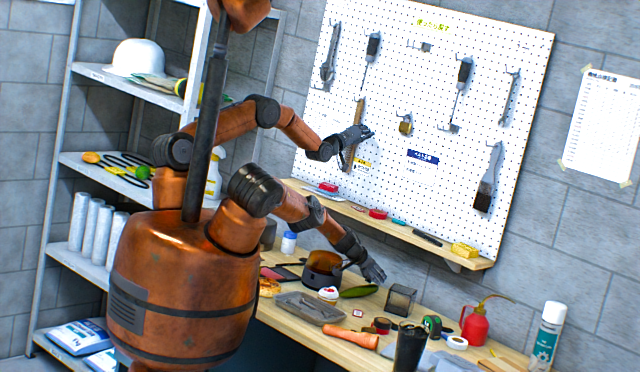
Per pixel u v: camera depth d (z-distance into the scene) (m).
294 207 2.561
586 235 2.765
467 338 2.896
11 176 3.756
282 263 3.262
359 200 3.294
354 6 3.272
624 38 2.664
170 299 2.389
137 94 3.487
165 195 2.582
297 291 2.979
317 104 3.403
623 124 2.676
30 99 3.713
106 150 4.065
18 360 4.016
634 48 2.647
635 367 2.684
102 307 4.304
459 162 3.018
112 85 3.584
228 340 2.516
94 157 3.766
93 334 3.960
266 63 3.592
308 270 3.093
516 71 2.870
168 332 2.411
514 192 2.916
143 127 4.095
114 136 4.074
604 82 2.708
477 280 3.017
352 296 3.082
